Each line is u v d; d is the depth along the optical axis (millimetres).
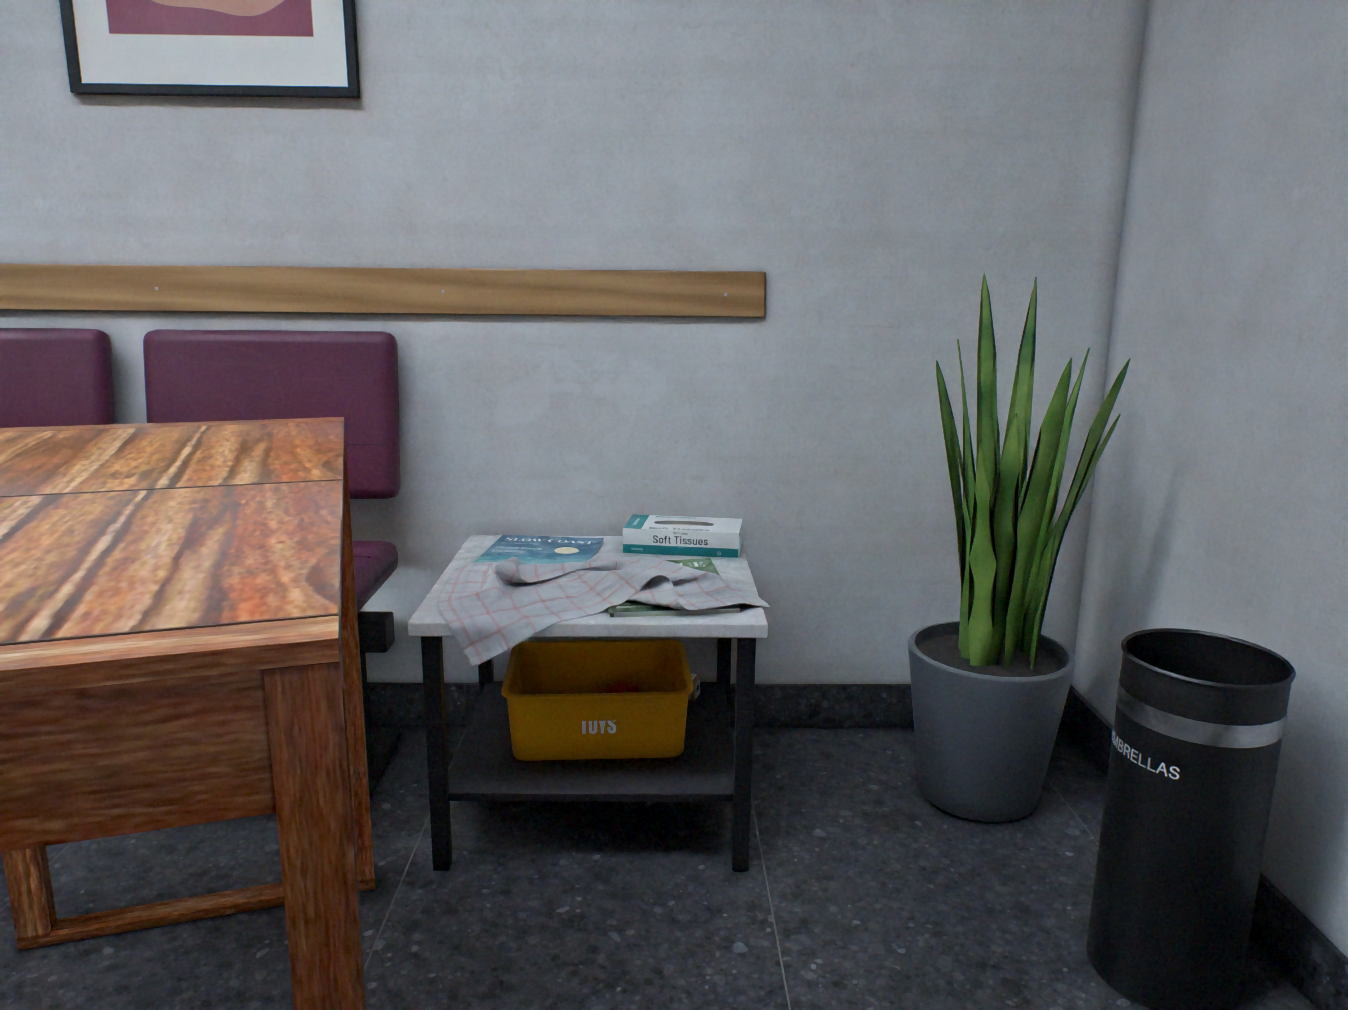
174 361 1883
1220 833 1255
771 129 1880
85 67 1829
